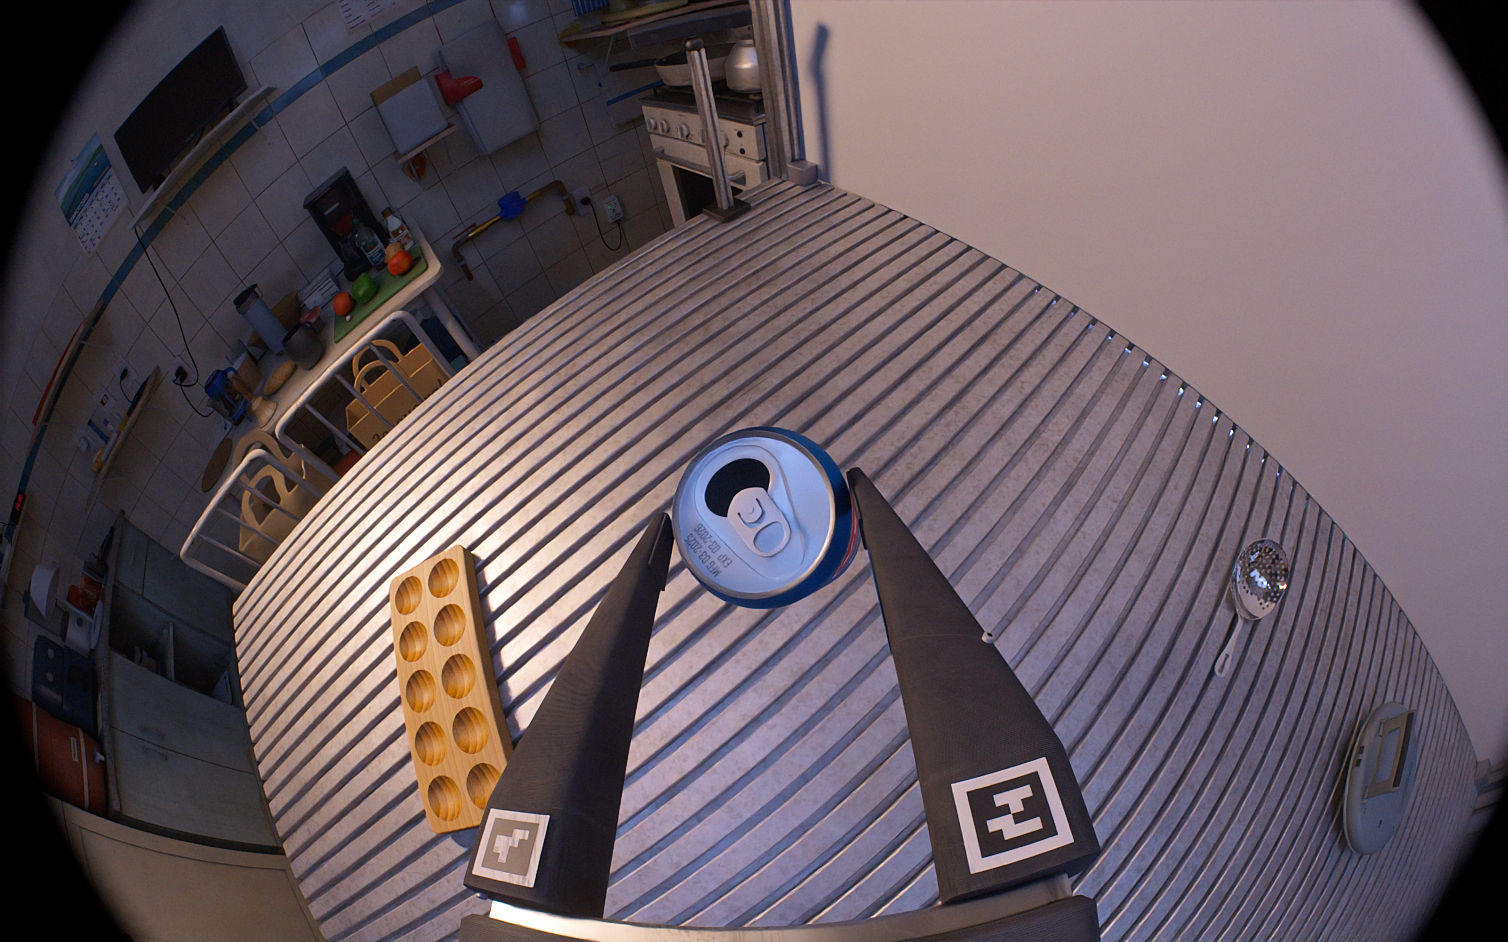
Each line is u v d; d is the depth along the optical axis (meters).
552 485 0.524
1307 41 0.119
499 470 0.545
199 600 1.073
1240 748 0.282
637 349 0.627
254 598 0.485
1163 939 0.203
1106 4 0.267
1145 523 0.432
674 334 0.625
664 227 2.168
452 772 0.346
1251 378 0.410
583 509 0.509
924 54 0.481
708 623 0.436
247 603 0.482
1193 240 0.384
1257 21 0.151
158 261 0.586
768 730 0.375
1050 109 0.419
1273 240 0.296
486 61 1.070
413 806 0.342
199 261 0.738
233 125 0.584
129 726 0.392
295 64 0.634
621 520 0.492
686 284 0.691
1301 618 0.324
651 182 1.956
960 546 0.438
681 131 1.139
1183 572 0.387
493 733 0.367
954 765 0.071
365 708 0.398
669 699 0.401
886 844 0.314
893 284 0.633
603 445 0.544
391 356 1.578
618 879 0.321
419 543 0.507
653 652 0.419
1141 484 0.443
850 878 0.310
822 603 0.427
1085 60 0.339
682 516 0.170
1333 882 0.139
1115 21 0.276
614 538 0.482
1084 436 0.482
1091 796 0.303
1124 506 0.446
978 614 0.404
